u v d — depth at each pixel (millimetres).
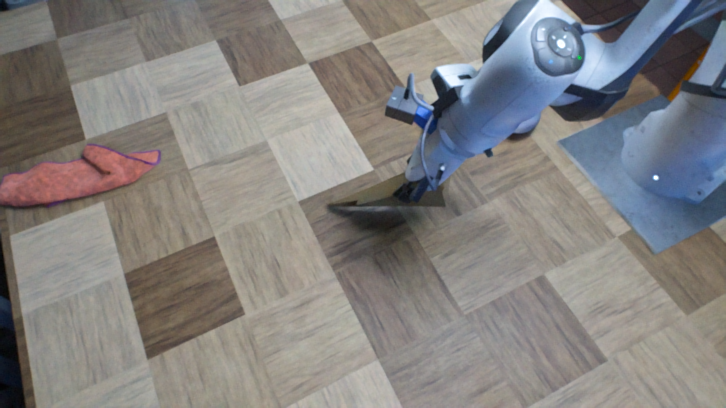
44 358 780
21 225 900
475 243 884
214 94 1064
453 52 1132
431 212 916
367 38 1155
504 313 819
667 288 843
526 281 848
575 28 573
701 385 763
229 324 808
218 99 1057
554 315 817
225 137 1005
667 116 850
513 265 863
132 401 748
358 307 823
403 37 1157
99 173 938
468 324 809
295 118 1031
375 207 922
